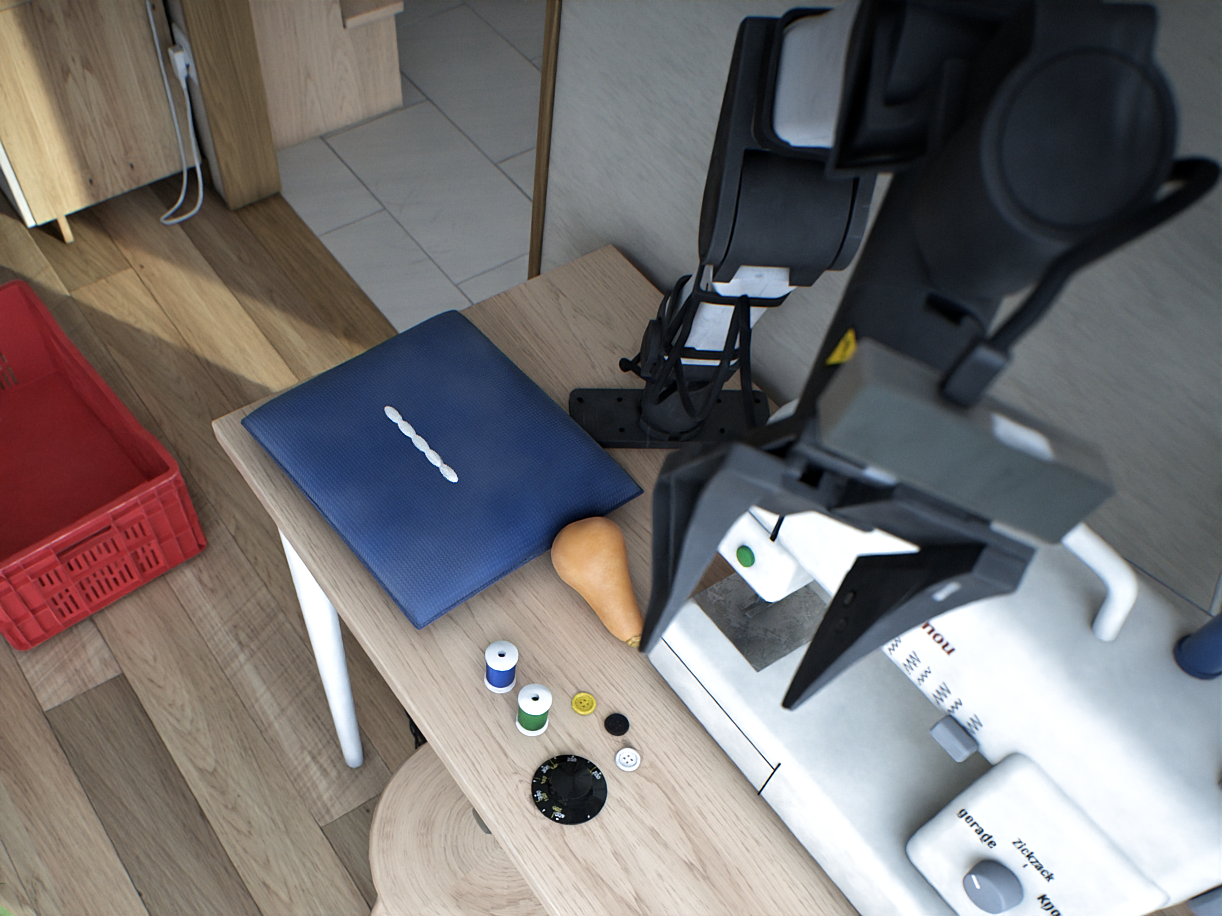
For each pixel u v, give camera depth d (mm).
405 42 2499
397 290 2120
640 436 952
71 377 1919
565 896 767
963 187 297
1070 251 261
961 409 294
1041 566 553
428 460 889
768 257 597
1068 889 568
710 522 375
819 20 467
